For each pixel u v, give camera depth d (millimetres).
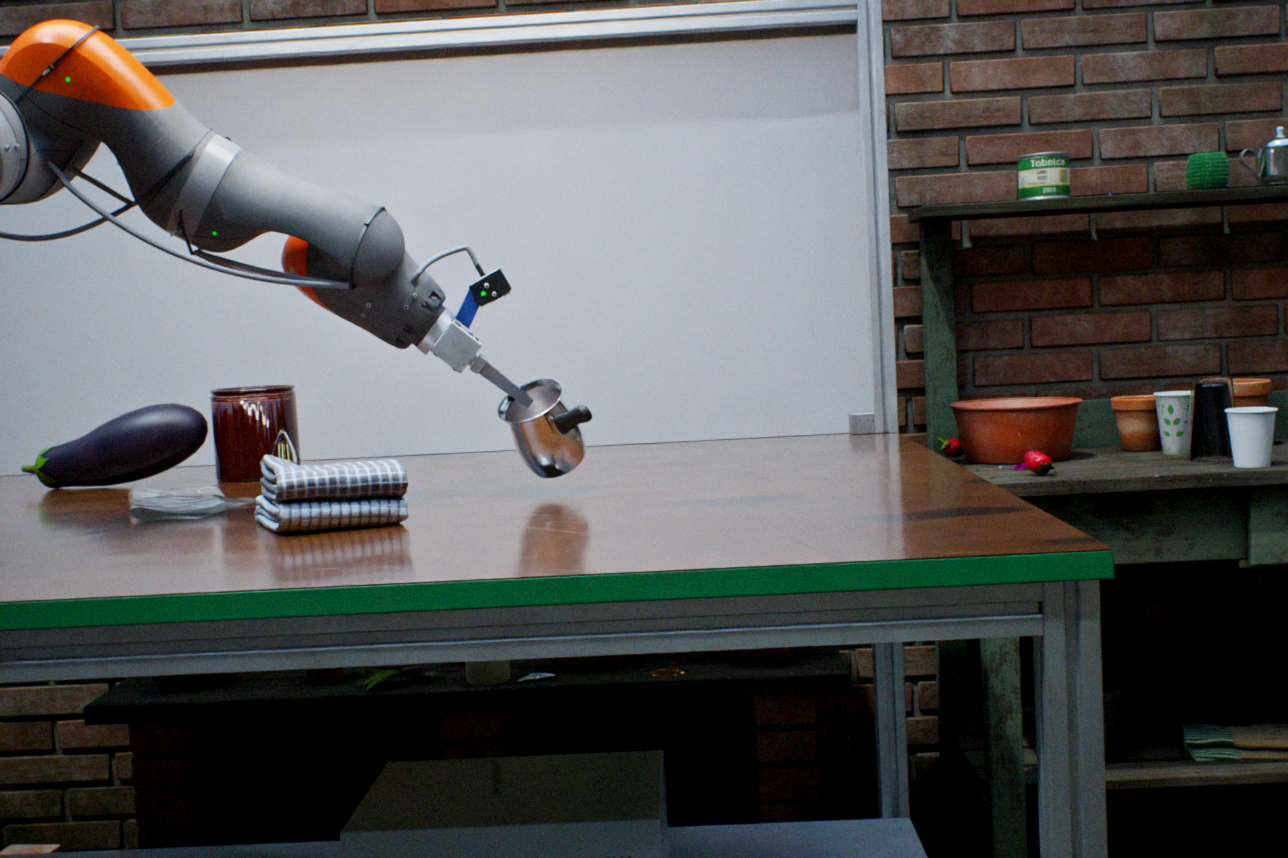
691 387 2535
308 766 3002
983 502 1565
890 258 2468
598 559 1324
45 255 2553
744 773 2973
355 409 2557
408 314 1821
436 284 1857
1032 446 2588
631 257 2522
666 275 2522
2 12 2904
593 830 1874
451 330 1832
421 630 1280
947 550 1272
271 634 1273
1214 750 2562
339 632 1271
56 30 1696
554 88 2504
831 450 2239
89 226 1787
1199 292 2871
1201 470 2373
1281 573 2908
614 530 1503
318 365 2553
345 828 1897
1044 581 1239
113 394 2568
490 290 1846
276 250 2540
